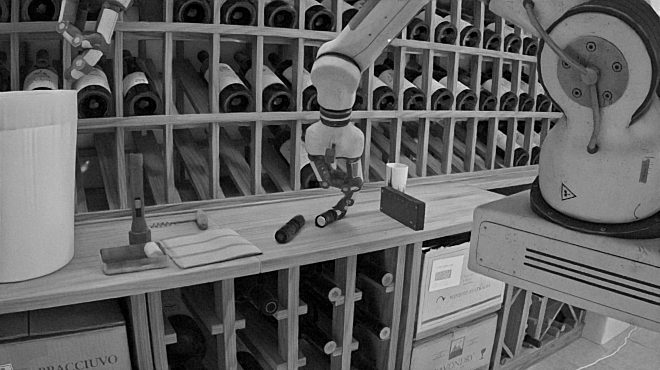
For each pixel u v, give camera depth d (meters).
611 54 0.373
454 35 1.367
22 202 0.636
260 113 1.106
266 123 1.163
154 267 0.750
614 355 1.974
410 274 1.051
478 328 1.240
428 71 1.357
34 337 0.672
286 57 1.439
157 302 0.758
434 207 1.180
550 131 0.492
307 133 0.932
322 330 0.963
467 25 1.398
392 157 1.366
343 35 0.817
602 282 0.433
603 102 0.398
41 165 0.649
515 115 1.583
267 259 0.823
